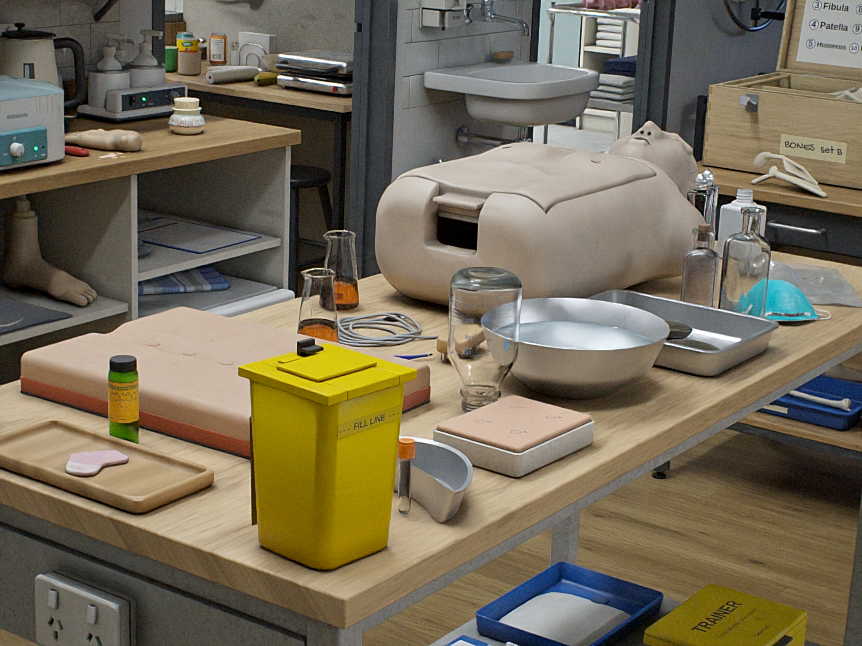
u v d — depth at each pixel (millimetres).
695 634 2853
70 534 1806
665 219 2602
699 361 2233
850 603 2949
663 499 4277
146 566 1747
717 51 7088
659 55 6726
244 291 4039
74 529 1747
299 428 1568
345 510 1592
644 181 2591
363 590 1569
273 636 1650
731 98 4229
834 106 4078
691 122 7014
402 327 2411
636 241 2550
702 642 2825
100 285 3725
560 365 2061
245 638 1673
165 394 1939
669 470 4478
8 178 3315
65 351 2070
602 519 4133
